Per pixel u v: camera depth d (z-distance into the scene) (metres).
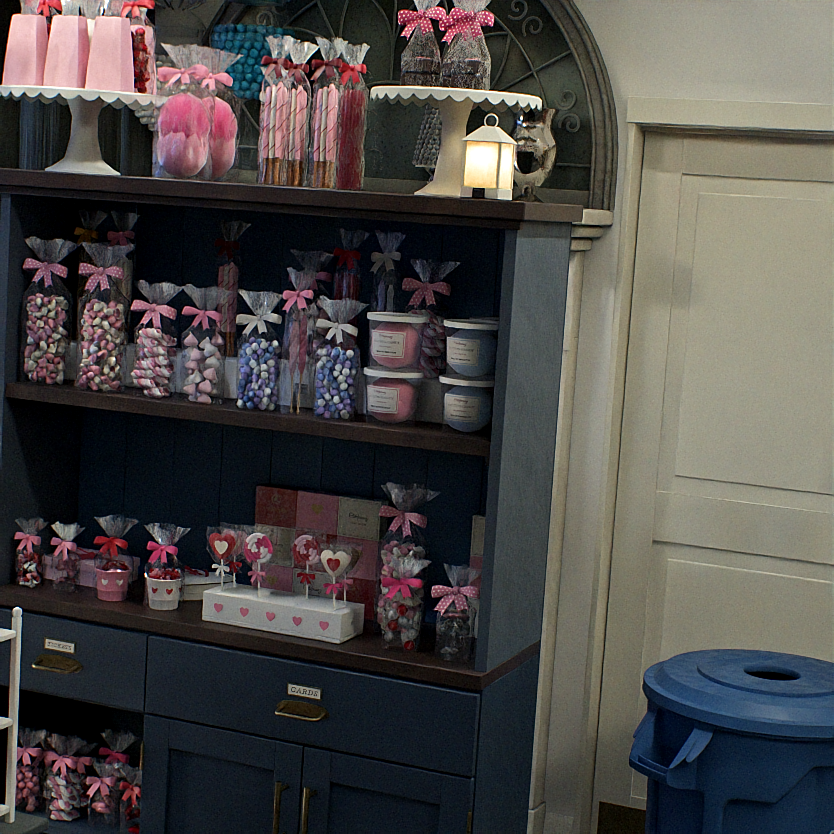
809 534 4.525
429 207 3.322
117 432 4.013
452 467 3.696
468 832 3.393
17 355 3.800
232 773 3.602
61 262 3.912
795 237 4.474
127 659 3.668
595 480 4.652
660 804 4.079
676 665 4.167
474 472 3.677
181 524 3.968
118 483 4.024
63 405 3.978
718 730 3.899
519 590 3.514
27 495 3.889
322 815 3.519
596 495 4.655
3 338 3.757
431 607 3.744
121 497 4.024
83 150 3.776
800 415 4.509
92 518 4.060
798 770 3.863
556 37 4.568
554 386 3.577
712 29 4.426
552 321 3.522
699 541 4.641
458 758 3.390
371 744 3.461
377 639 3.585
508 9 4.613
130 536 4.024
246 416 3.549
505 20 4.618
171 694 3.633
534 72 4.589
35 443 3.896
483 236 3.623
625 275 4.591
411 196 3.334
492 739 3.461
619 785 4.789
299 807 3.539
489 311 3.633
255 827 3.591
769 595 4.582
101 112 4.992
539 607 3.641
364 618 3.753
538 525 3.578
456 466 3.692
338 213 3.412
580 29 4.502
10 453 3.815
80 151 3.775
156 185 3.549
